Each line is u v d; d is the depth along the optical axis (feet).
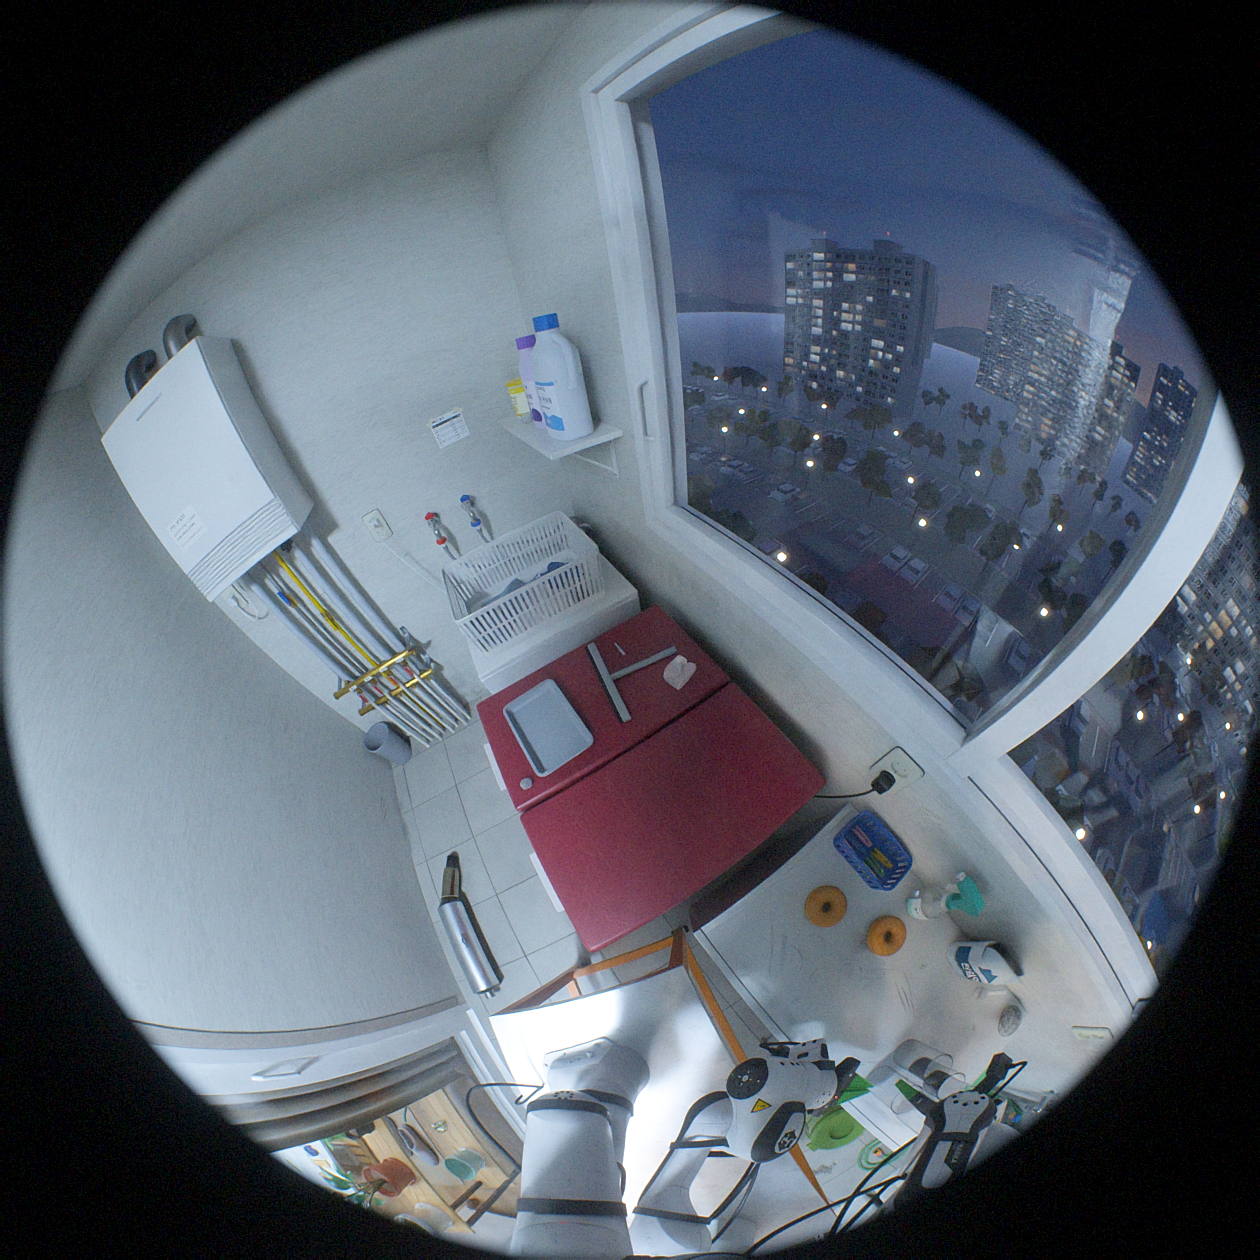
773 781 2.153
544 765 2.433
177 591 1.895
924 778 1.504
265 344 1.563
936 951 1.333
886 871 1.857
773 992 1.500
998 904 1.049
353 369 2.346
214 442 1.423
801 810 3.126
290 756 3.069
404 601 4.373
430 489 3.698
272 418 2.082
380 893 3.203
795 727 2.582
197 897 0.888
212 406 1.239
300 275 1.330
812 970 1.544
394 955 2.608
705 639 3.308
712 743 2.400
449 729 5.751
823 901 1.768
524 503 4.541
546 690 2.852
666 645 3.012
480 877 4.217
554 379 2.195
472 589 3.660
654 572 3.588
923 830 1.610
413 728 5.857
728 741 2.391
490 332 2.887
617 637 3.139
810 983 1.484
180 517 1.468
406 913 3.380
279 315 1.471
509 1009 1.630
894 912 1.648
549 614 3.519
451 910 3.523
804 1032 1.243
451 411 3.259
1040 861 0.833
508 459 4.022
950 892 1.456
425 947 3.191
